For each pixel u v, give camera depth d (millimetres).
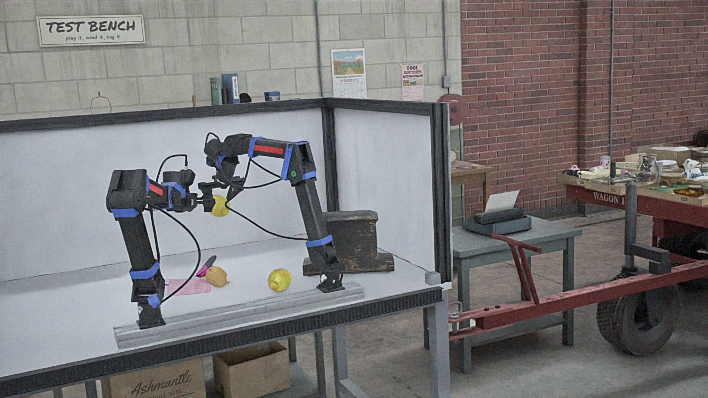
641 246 3662
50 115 4908
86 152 2663
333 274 2155
